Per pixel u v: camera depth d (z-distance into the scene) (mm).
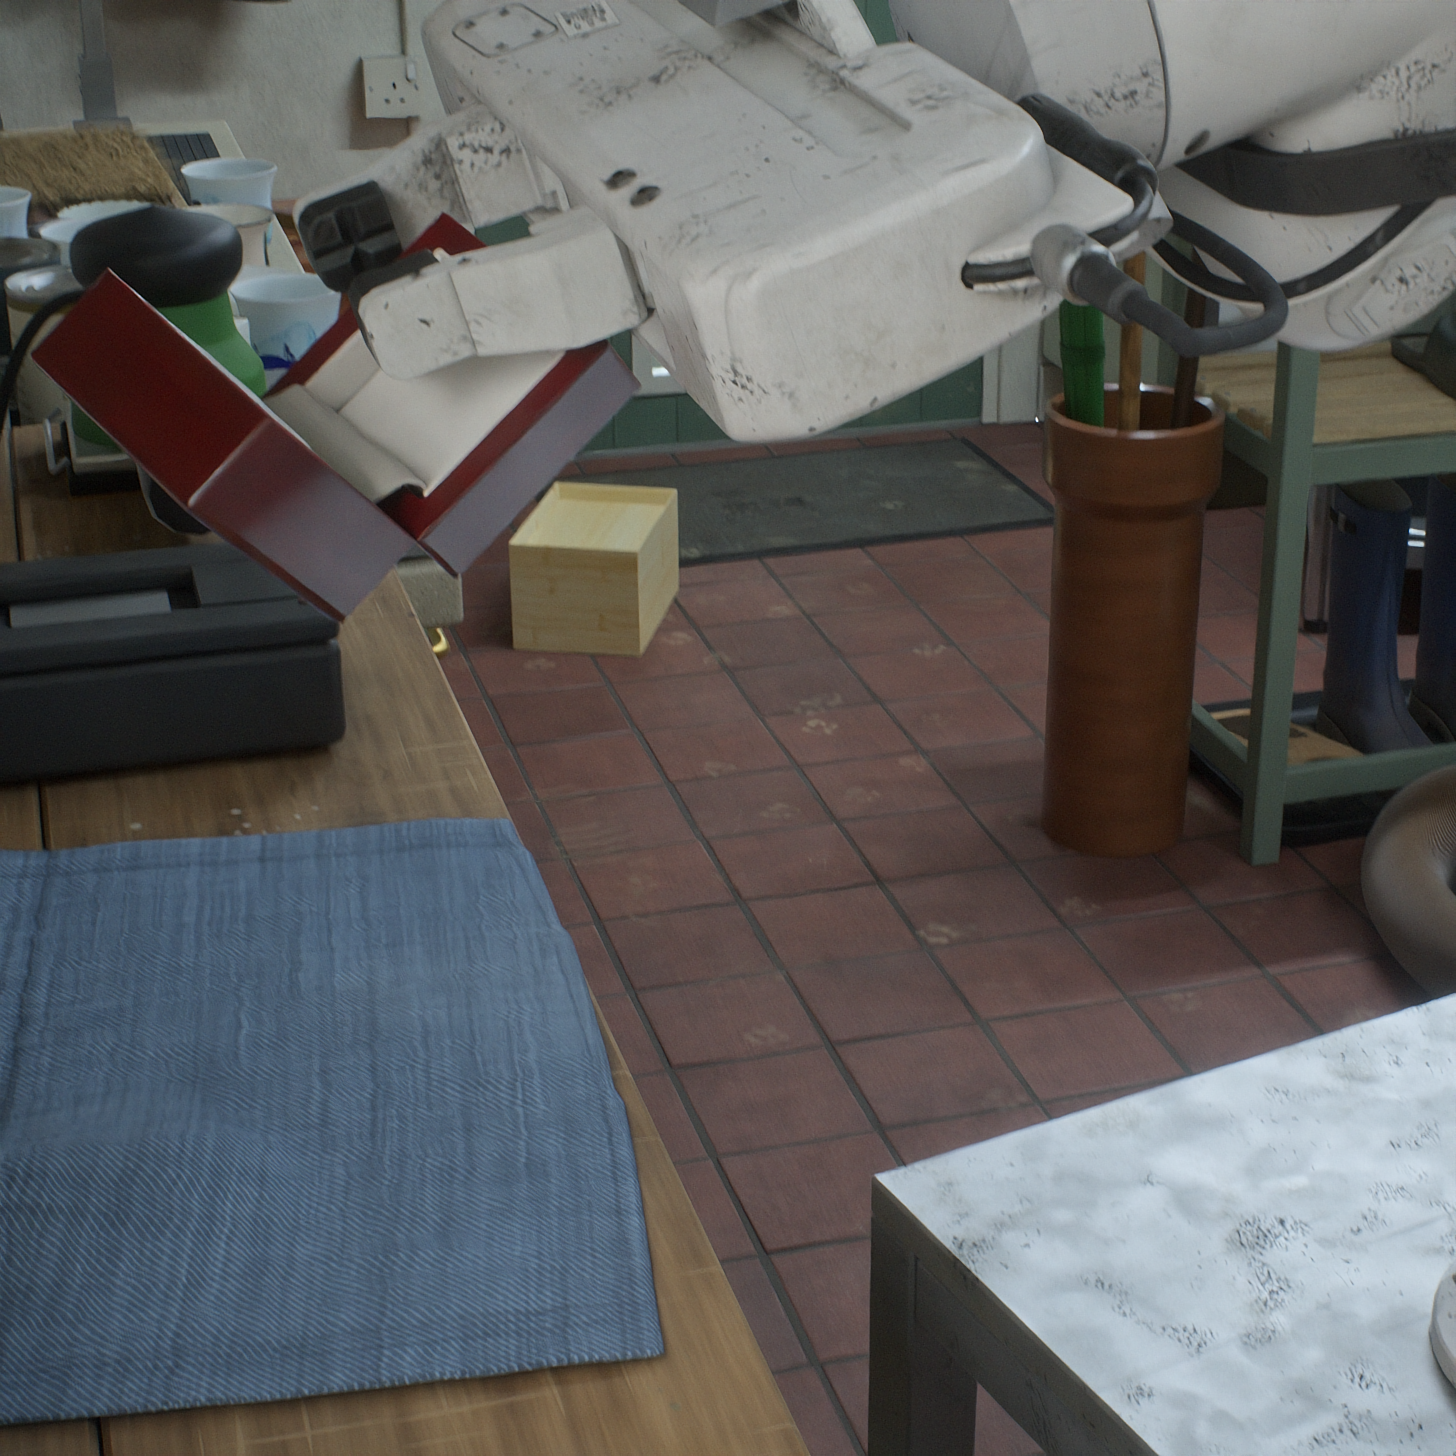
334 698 1003
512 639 3512
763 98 504
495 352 493
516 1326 678
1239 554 3866
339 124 3903
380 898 894
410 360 490
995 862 2924
